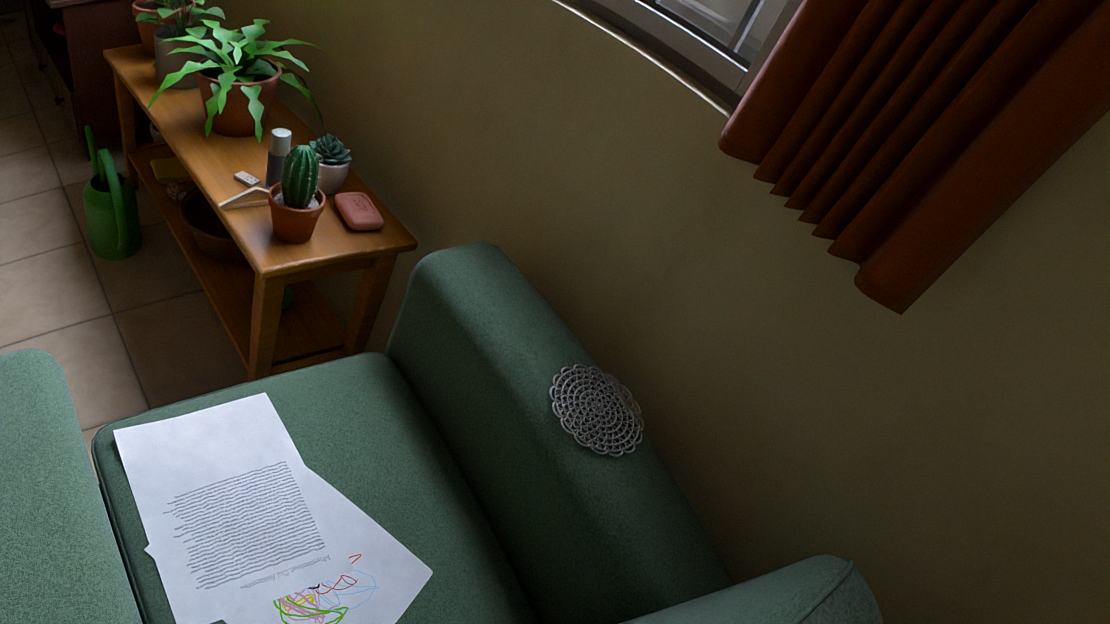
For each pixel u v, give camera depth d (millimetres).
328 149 849
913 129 175
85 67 1413
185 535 690
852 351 317
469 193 766
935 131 157
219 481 712
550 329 608
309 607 645
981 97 125
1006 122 114
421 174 854
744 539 498
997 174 134
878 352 292
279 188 825
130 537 701
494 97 626
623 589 505
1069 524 157
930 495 271
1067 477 155
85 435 1258
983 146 132
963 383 223
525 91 572
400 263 1024
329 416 754
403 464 726
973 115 137
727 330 450
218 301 1227
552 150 581
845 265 297
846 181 243
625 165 490
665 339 536
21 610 477
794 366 384
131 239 1458
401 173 903
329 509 693
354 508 693
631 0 384
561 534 584
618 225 538
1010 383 185
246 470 717
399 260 1023
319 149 854
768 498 455
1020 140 113
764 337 408
